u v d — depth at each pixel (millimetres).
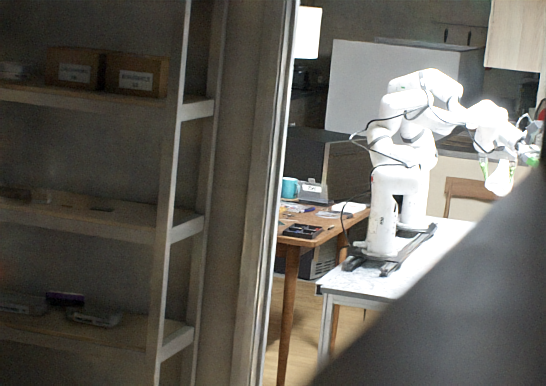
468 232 690
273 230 3653
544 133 1046
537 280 588
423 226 5262
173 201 3364
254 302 3639
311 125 11123
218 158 3625
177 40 3275
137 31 3647
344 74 9326
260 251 3617
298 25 5717
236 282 3658
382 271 4483
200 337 3712
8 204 3492
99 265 3777
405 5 11368
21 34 3755
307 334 6858
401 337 470
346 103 9350
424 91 4799
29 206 3492
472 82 9811
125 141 3702
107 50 3570
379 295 4215
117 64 3427
